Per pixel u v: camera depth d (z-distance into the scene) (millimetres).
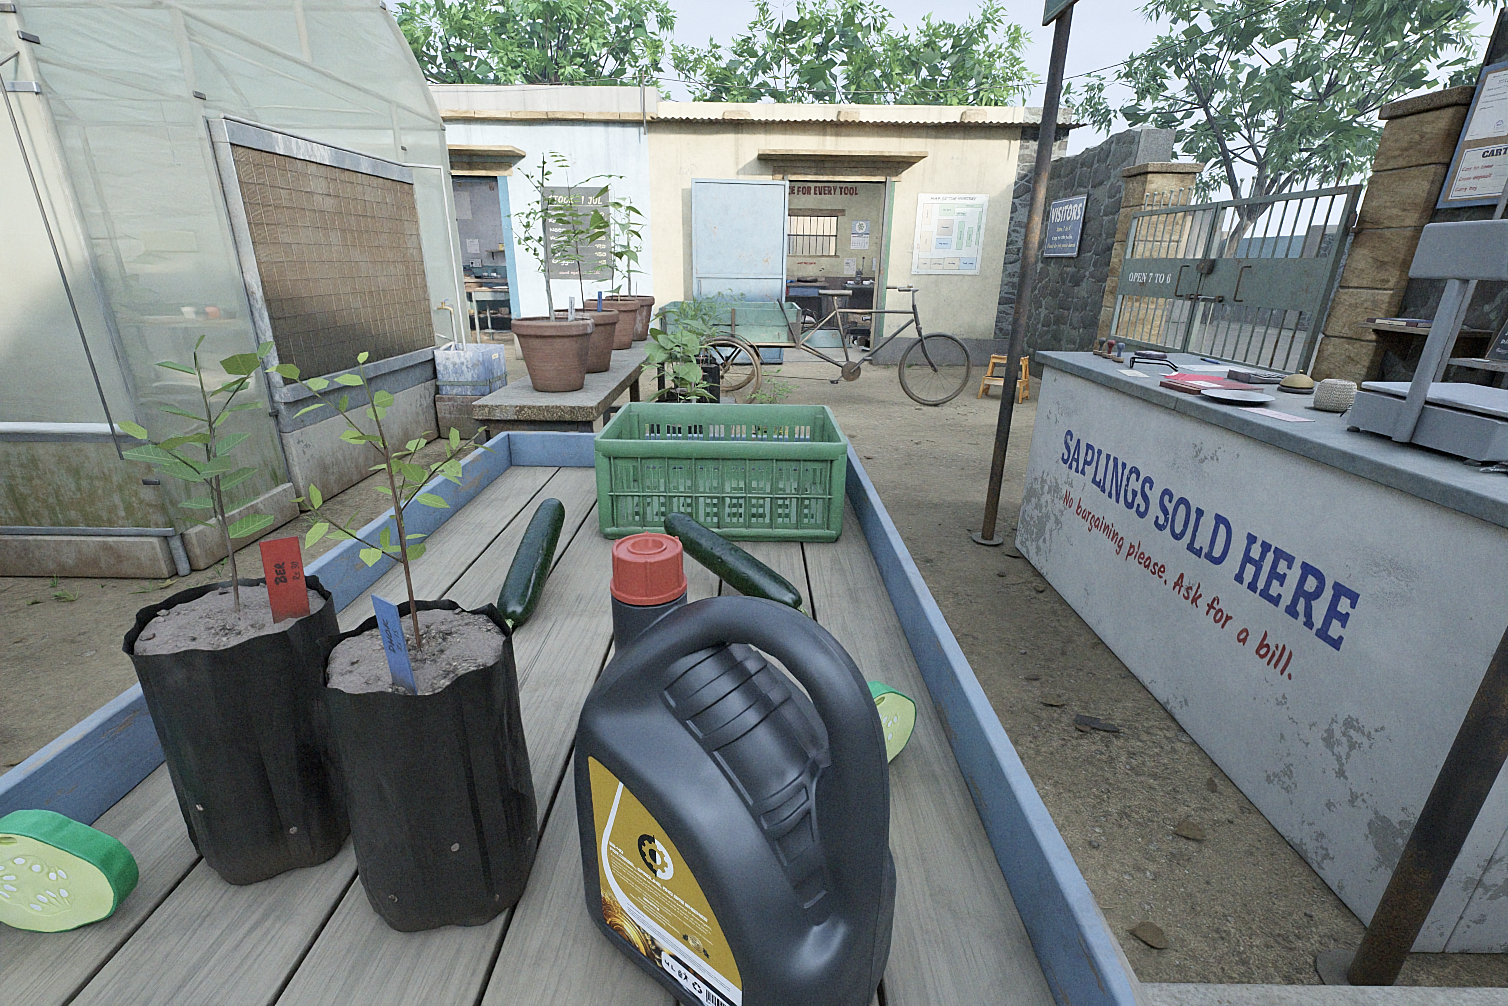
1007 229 7717
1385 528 1266
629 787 372
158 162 2488
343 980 429
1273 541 1536
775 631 344
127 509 2537
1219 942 1267
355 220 3653
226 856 473
